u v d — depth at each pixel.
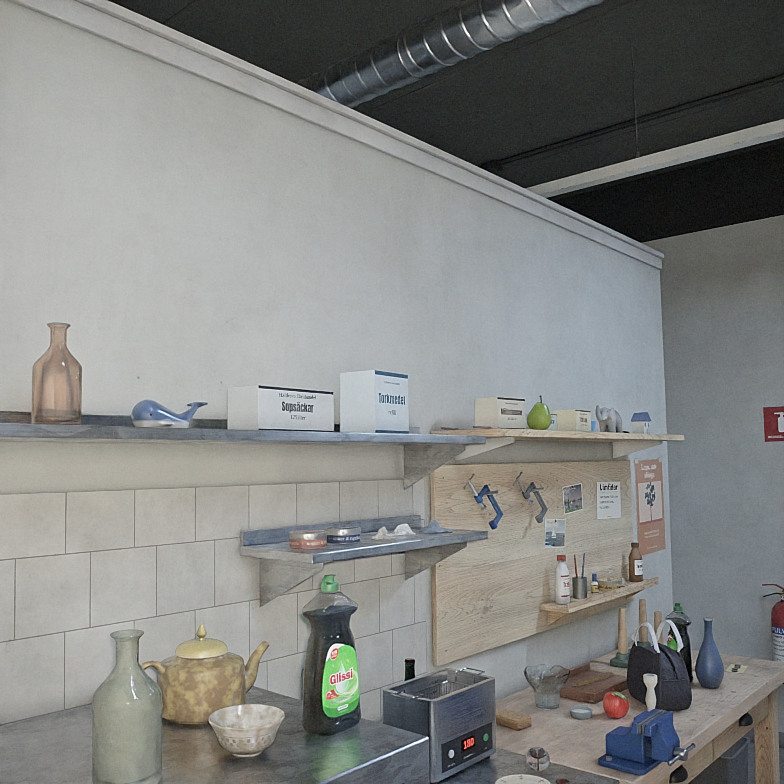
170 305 1.738
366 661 2.110
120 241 1.656
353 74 2.678
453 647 2.381
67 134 1.579
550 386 2.948
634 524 3.413
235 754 1.250
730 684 2.669
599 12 3.172
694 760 2.306
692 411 4.808
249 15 3.167
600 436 2.667
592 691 2.608
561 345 3.031
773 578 4.436
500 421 2.361
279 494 1.924
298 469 1.989
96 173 1.623
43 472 1.500
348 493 2.102
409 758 1.292
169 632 1.670
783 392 4.457
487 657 2.540
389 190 2.325
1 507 1.427
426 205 2.454
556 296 3.027
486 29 2.334
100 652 1.551
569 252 3.130
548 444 2.910
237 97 1.917
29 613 1.451
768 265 4.548
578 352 3.130
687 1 3.088
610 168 3.264
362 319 2.201
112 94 1.661
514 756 2.014
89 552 1.549
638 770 1.917
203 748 1.285
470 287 2.602
